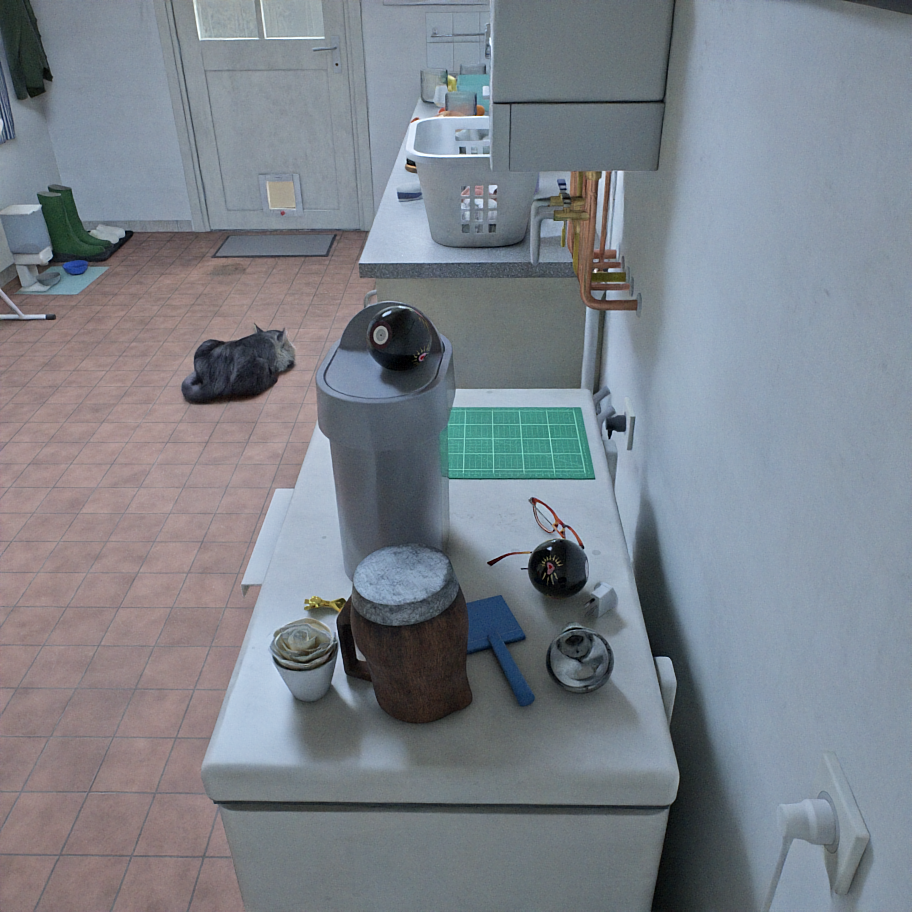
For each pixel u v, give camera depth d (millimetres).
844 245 737
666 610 1446
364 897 1030
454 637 912
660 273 1498
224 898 1671
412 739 945
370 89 4901
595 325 2109
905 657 630
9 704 2097
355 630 917
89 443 3160
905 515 630
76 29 4768
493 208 2129
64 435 3212
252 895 1034
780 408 895
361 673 1014
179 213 5308
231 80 4907
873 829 681
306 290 4464
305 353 3804
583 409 1582
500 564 1202
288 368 3677
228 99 4962
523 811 940
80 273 4705
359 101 4914
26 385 3570
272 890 1026
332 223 5325
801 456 836
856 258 713
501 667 1035
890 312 654
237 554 2589
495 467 1411
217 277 4647
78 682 2156
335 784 917
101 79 4904
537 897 1022
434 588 890
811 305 811
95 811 1839
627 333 1838
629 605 1126
